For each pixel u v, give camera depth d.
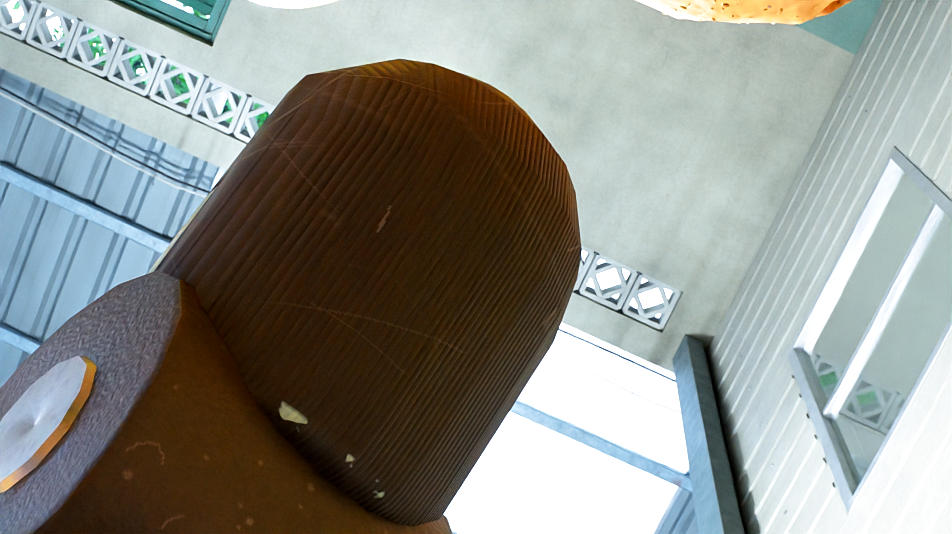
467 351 0.094
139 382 0.084
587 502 7.136
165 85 6.700
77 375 0.090
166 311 0.089
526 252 0.097
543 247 0.098
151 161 6.919
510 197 0.096
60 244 7.022
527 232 0.097
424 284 0.092
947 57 5.015
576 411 7.025
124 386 0.085
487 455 7.106
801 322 5.415
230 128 6.718
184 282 0.091
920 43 5.429
